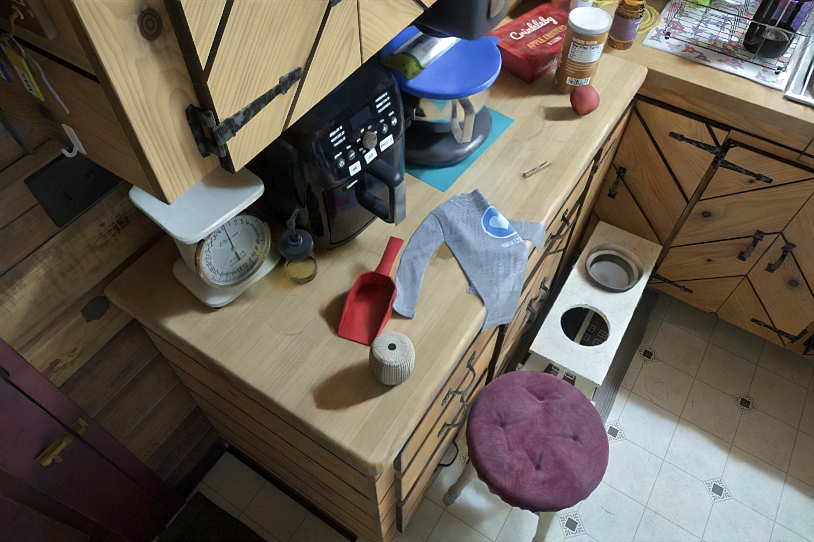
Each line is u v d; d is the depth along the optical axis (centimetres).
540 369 169.1
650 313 213.0
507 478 134.1
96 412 124.3
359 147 100.7
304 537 168.1
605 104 142.7
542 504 131.6
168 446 154.9
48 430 112.3
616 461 181.4
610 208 192.1
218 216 92.7
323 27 69.7
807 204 153.7
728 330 209.7
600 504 173.8
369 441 92.4
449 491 166.1
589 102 135.4
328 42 71.8
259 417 120.6
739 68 150.7
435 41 118.9
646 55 155.0
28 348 102.8
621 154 175.2
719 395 194.7
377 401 96.4
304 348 102.3
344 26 73.1
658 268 198.6
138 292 109.2
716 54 154.6
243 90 62.8
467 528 169.7
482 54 121.4
